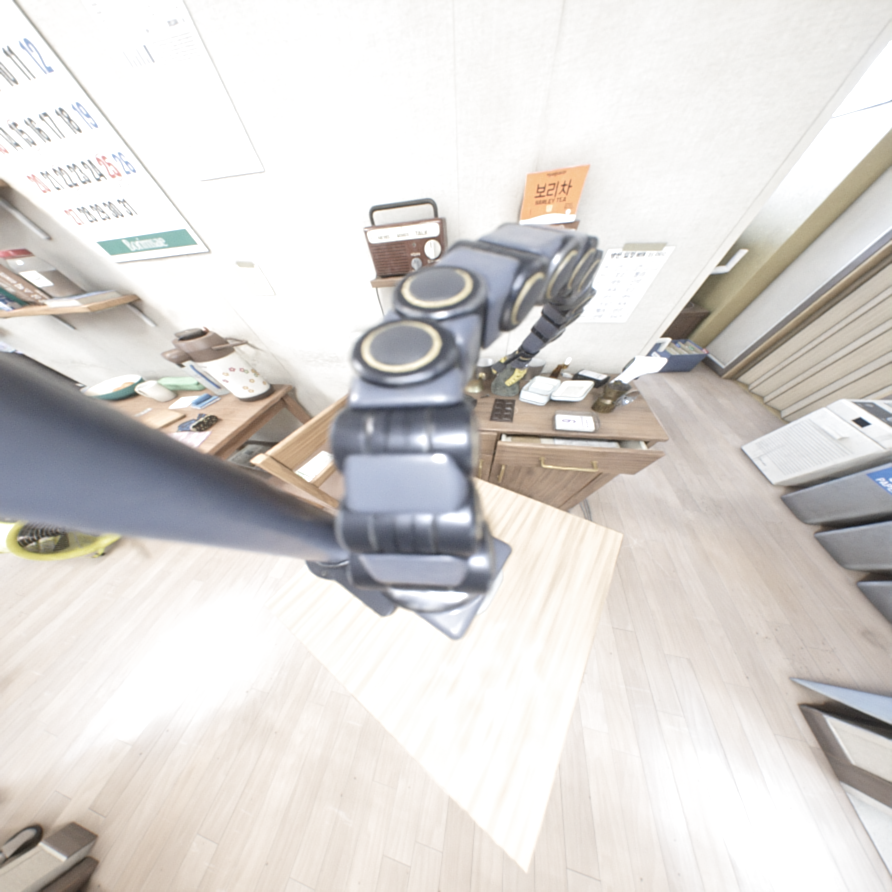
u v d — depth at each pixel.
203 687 0.864
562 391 0.661
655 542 1.069
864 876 0.533
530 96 0.370
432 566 0.123
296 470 1.047
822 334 1.403
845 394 1.263
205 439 0.832
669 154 0.396
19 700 0.886
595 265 0.231
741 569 0.966
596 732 0.710
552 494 0.960
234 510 0.113
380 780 0.685
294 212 0.544
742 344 1.758
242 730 0.780
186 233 0.613
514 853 0.216
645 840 0.586
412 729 0.273
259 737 0.765
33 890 0.567
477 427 0.115
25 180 0.567
